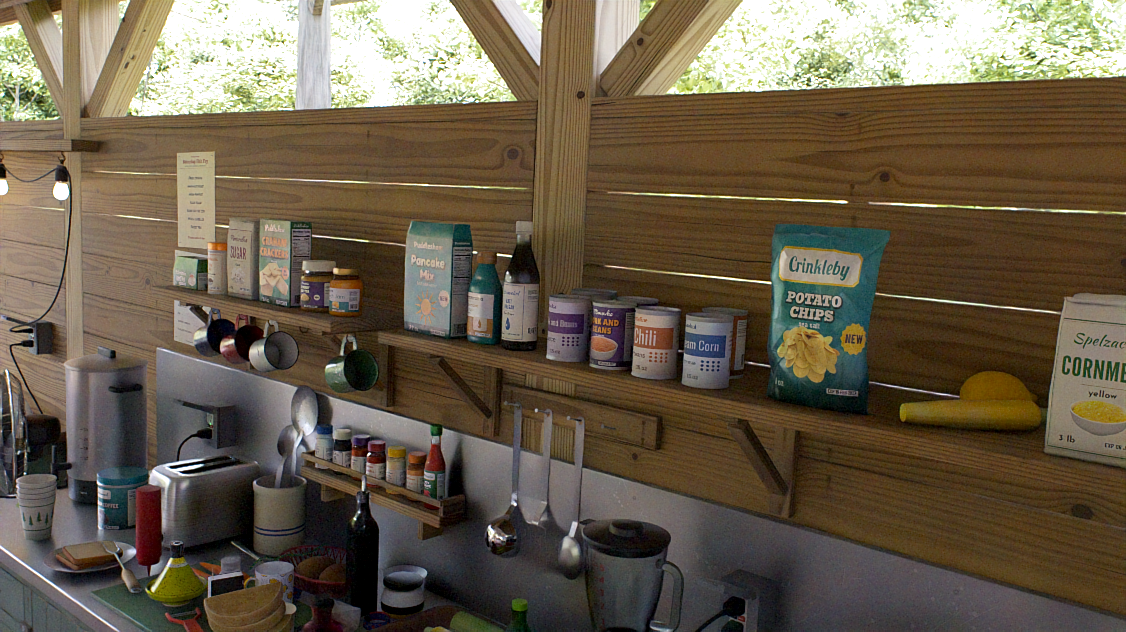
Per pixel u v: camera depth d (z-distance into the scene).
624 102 1.841
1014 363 1.410
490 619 2.143
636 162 1.832
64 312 3.578
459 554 2.200
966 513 1.469
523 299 1.793
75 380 2.710
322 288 2.222
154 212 3.079
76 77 3.387
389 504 2.235
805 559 1.630
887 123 1.511
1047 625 1.385
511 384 2.062
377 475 2.301
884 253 1.527
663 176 1.793
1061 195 1.356
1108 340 1.148
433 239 1.925
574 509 1.960
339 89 27.100
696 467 1.786
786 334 1.419
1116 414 1.148
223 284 2.496
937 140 1.463
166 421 3.073
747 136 1.673
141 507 2.239
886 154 1.515
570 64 1.921
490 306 1.854
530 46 2.048
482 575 2.154
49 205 3.606
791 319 1.415
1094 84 1.320
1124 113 1.299
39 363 3.760
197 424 2.945
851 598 1.579
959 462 1.232
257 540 2.461
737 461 1.727
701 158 1.737
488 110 2.079
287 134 2.573
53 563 2.303
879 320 1.539
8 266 3.905
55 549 2.421
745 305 1.697
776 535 1.663
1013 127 1.391
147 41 3.206
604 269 1.898
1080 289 1.347
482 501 2.139
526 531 2.056
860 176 1.545
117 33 3.221
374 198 2.351
